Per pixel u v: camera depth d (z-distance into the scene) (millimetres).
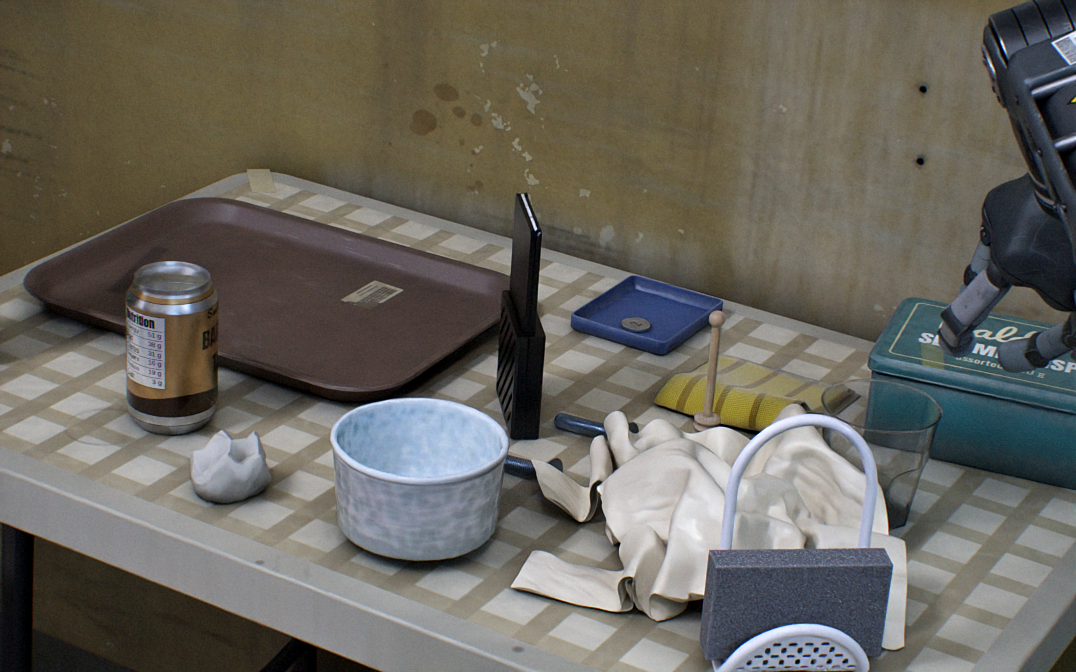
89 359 1776
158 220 2000
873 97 1851
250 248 1991
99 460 1627
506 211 2073
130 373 1657
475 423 1573
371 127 2120
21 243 2405
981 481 1690
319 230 2000
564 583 1504
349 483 1504
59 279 1889
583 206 2028
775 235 1939
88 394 1721
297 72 2143
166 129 2250
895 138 1853
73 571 2531
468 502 1500
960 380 1680
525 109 2026
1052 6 1257
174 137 2248
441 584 1503
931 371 1686
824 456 1579
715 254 1975
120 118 2276
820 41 1859
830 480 1581
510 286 1734
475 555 1541
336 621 1489
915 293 1889
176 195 2271
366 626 1476
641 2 1931
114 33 2244
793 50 1874
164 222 2006
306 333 1839
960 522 1629
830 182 1896
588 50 1973
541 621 1470
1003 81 1259
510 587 1506
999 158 1812
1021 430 1682
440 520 1495
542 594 1494
